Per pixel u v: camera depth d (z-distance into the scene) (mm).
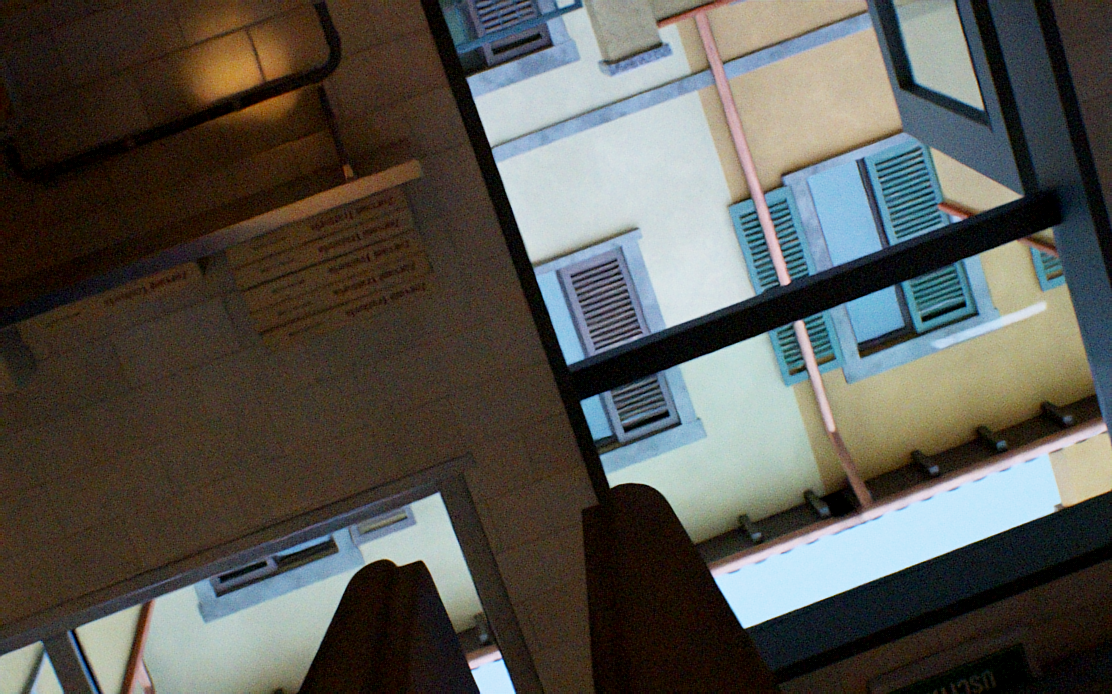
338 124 3101
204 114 3032
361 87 3092
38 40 3012
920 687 3407
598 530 68
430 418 3230
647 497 69
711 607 60
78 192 3072
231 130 3081
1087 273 3421
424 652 67
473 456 3252
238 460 3204
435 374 3214
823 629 3503
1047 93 3291
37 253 3085
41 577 3206
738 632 59
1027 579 3432
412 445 3236
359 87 3091
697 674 57
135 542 3213
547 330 3217
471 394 3229
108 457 3175
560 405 3253
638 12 9821
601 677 59
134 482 3190
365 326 3180
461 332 3203
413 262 2847
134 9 3020
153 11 3024
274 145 3095
